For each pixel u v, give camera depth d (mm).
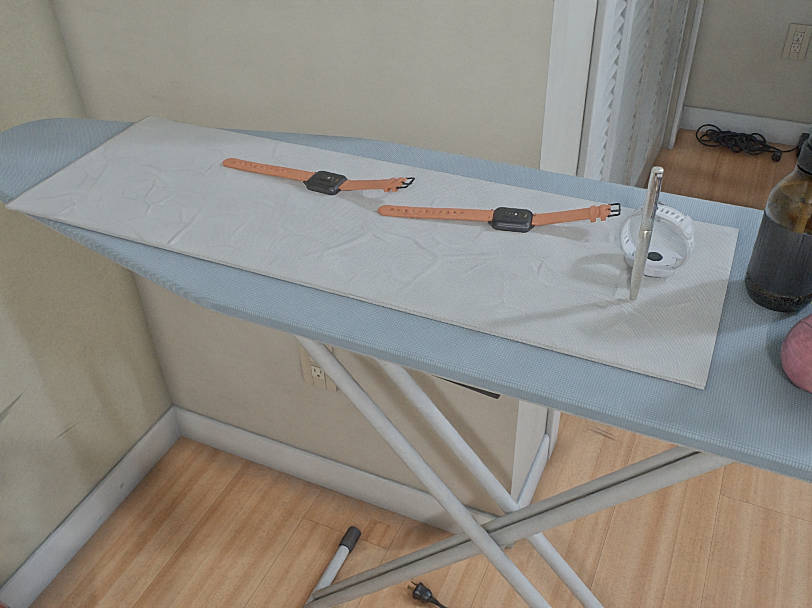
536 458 1588
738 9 2631
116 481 1599
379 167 926
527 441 1457
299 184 898
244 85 1135
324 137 997
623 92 1713
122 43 1185
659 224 814
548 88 957
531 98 963
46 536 1465
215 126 1204
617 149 1828
